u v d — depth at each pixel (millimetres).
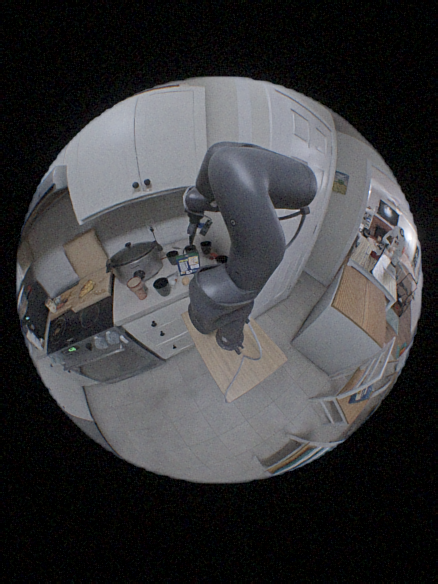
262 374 435
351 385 526
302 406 799
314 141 412
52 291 628
